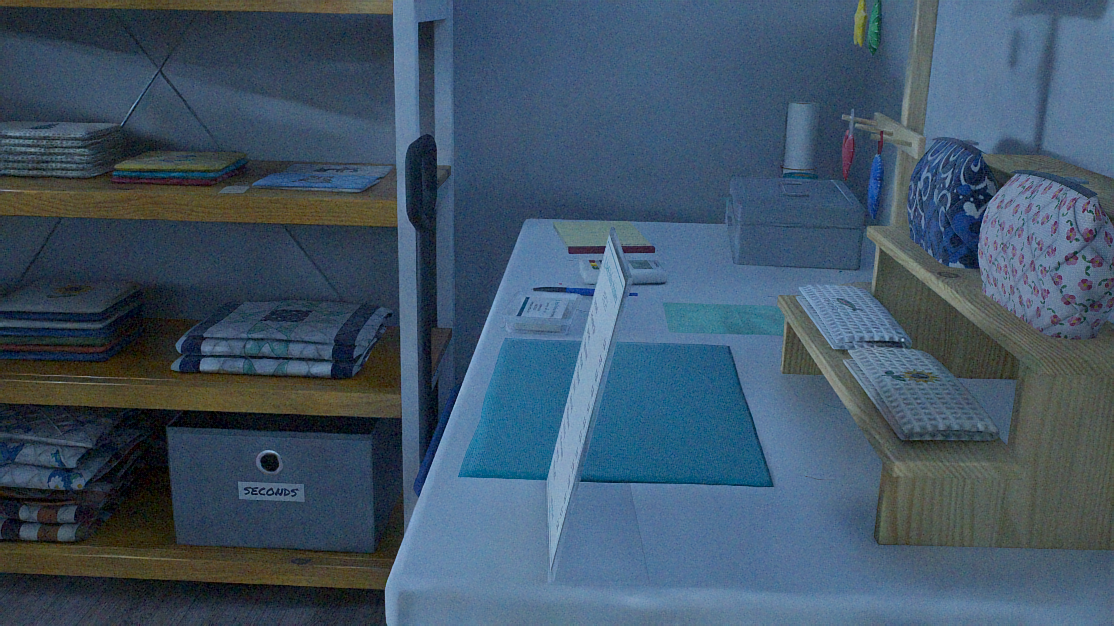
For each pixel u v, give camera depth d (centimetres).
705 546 75.7
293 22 214.4
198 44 216.6
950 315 108.8
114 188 183.8
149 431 226.7
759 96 213.7
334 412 189.1
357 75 216.7
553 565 69.9
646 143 217.5
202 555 200.5
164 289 231.6
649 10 210.2
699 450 91.2
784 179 174.7
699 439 93.5
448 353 226.0
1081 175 95.1
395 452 219.2
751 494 83.8
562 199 221.6
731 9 209.3
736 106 214.5
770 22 209.6
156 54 217.6
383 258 227.1
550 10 211.1
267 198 178.9
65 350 199.7
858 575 72.2
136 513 216.1
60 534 202.9
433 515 79.4
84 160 191.4
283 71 217.2
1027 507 75.3
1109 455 74.1
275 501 200.5
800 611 69.3
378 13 169.5
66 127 196.8
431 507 80.6
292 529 201.8
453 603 70.4
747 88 213.4
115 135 202.0
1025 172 81.3
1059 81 122.2
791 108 201.1
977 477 72.1
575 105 216.1
